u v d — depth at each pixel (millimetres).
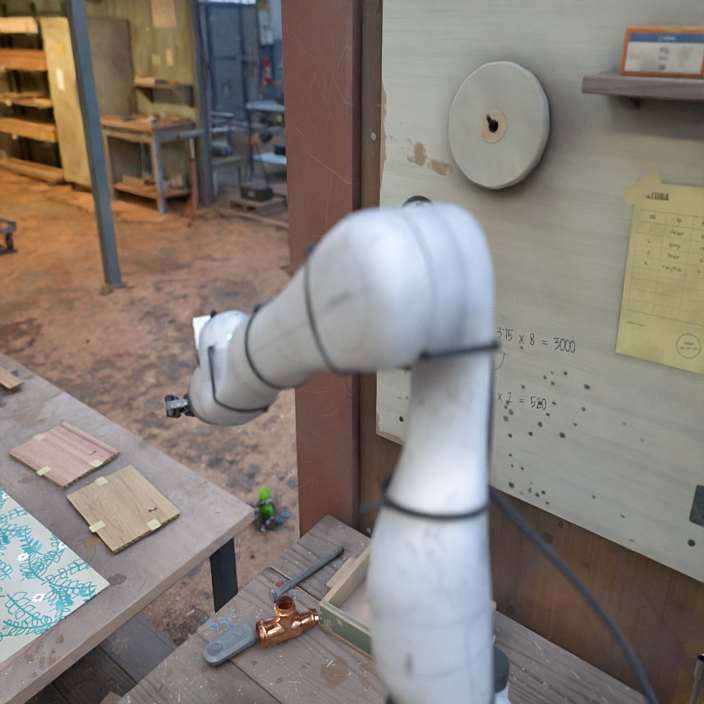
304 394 1323
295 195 1181
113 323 4515
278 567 1236
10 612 1213
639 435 910
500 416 1047
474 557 428
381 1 993
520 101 853
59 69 7445
